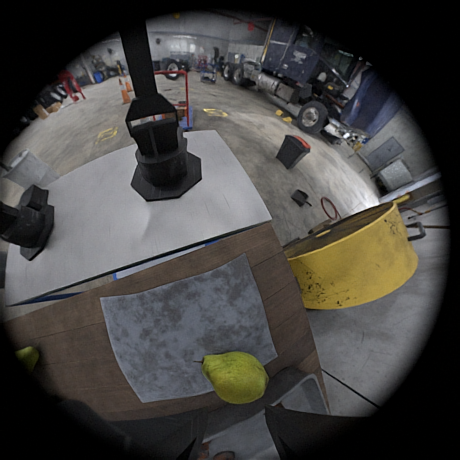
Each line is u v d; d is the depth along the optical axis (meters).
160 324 0.137
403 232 0.198
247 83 3.204
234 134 1.719
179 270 0.164
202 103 2.139
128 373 0.102
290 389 0.088
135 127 0.145
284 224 1.292
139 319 0.133
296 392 0.116
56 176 0.597
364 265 0.266
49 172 0.513
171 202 0.263
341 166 2.393
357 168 2.964
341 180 2.053
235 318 0.154
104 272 0.197
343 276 0.321
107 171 0.265
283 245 1.186
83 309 0.117
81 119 1.587
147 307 0.140
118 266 0.207
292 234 1.273
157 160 0.191
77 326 0.106
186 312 0.148
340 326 0.408
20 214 0.108
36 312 0.086
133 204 0.249
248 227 0.278
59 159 1.121
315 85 1.545
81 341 0.100
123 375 0.099
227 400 0.067
